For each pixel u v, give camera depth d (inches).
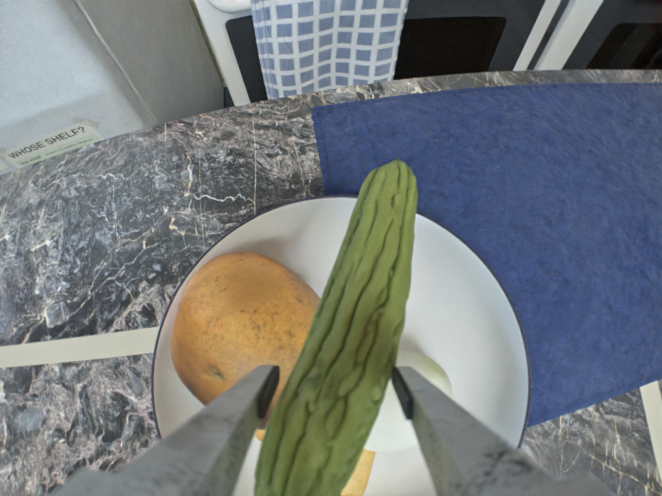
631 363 13.08
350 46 20.67
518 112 16.76
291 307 9.91
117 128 22.90
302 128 17.03
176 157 16.91
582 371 13.16
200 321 9.31
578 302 13.97
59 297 15.11
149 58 25.78
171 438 2.87
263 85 25.87
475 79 17.62
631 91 17.17
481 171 15.85
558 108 16.81
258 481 4.21
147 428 13.38
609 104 16.88
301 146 16.74
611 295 13.97
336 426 4.40
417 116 16.81
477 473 2.38
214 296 9.61
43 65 16.37
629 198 15.24
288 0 17.14
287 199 15.98
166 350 11.95
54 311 14.93
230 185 16.31
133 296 14.99
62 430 13.35
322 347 5.22
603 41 23.21
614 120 16.57
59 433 13.31
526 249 14.73
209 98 43.63
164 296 14.94
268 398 4.49
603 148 16.07
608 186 15.45
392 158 16.18
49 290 15.23
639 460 12.03
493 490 2.00
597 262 14.41
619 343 13.36
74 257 15.65
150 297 14.95
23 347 14.46
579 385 13.01
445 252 12.69
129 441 13.23
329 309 5.70
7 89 16.95
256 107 17.53
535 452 12.53
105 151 17.30
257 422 4.18
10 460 12.93
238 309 9.35
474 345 12.70
